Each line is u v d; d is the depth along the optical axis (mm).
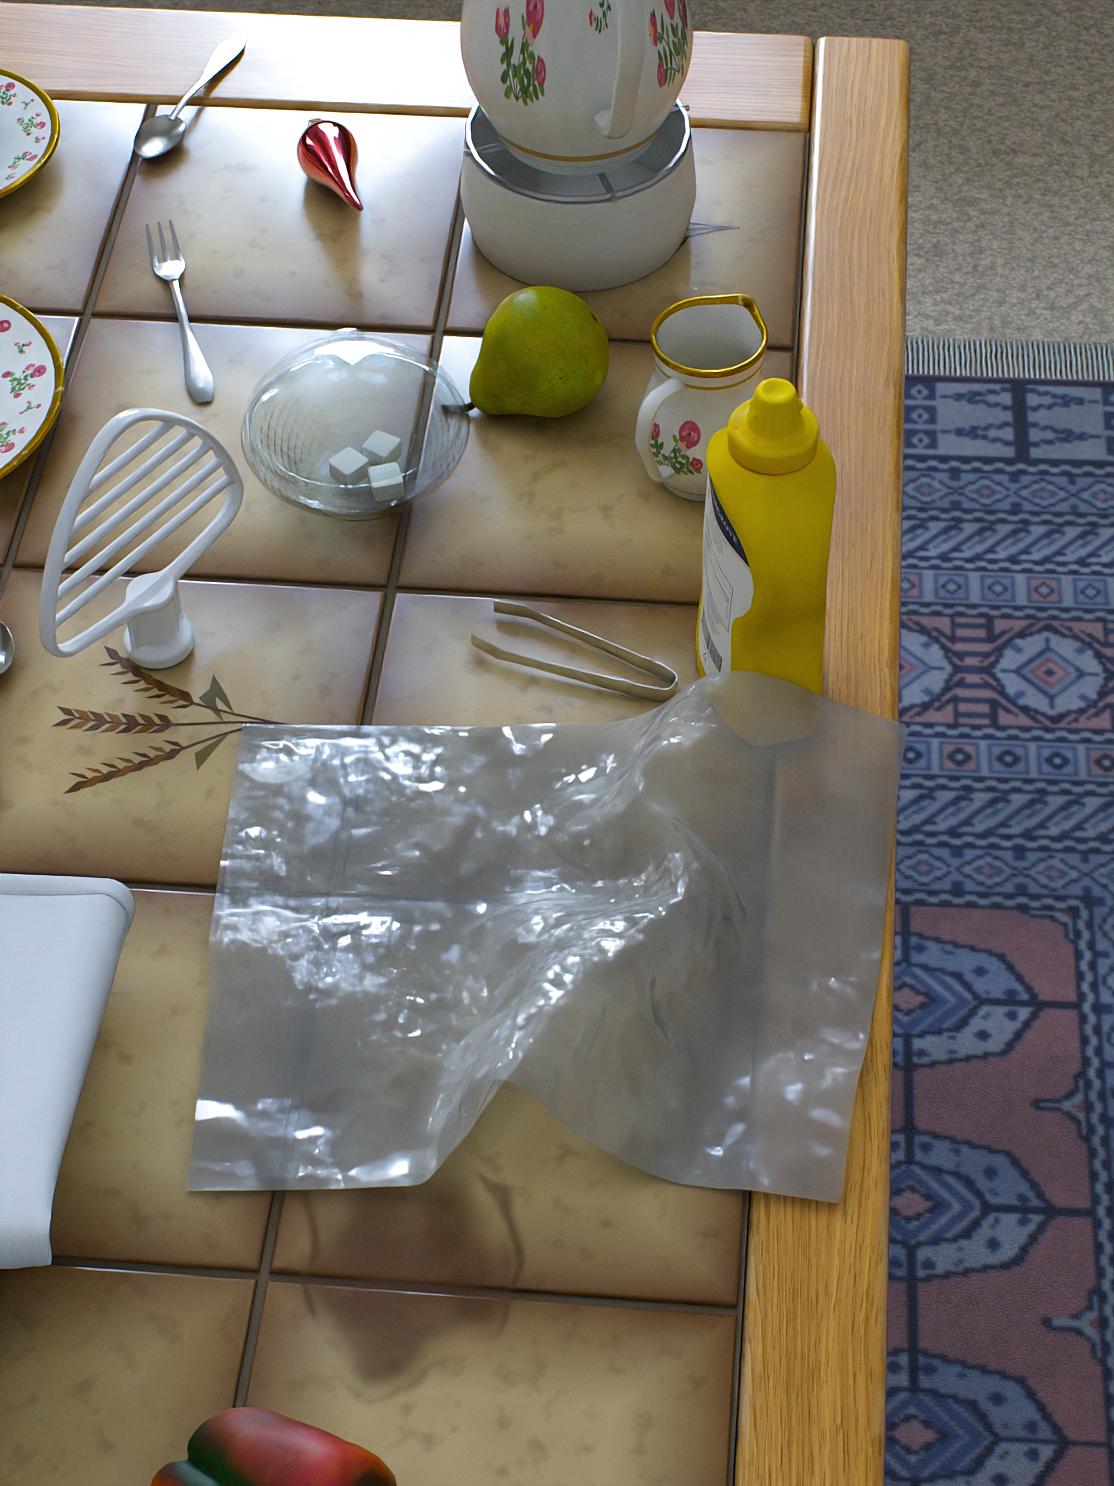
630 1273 1151
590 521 1444
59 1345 1133
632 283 1569
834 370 1518
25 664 1383
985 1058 1892
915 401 2329
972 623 2160
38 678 1376
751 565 1250
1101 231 2484
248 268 1583
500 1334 1134
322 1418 1110
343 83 1697
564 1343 1131
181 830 1311
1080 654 2137
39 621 1303
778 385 1226
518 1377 1121
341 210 1616
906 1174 1832
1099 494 2252
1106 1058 1891
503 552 1430
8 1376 1124
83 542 1296
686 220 1567
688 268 1577
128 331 1549
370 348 1536
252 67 1710
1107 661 2131
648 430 1380
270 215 1614
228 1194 1179
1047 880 1992
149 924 1275
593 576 1417
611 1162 1187
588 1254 1157
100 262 1593
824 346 1531
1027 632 2153
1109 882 1990
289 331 1546
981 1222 1808
